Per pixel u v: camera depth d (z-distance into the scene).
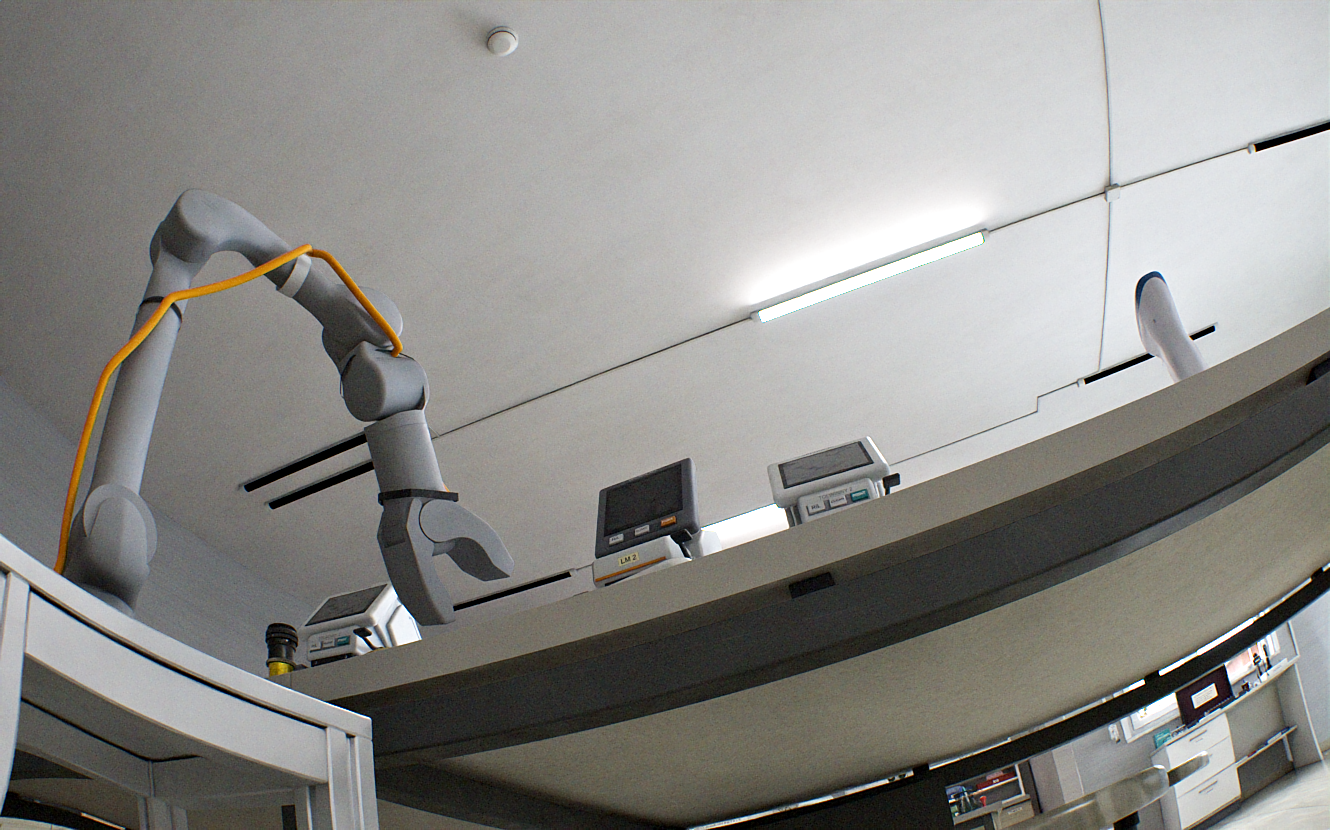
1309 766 3.181
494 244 3.310
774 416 4.582
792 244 3.576
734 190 3.289
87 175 2.500
